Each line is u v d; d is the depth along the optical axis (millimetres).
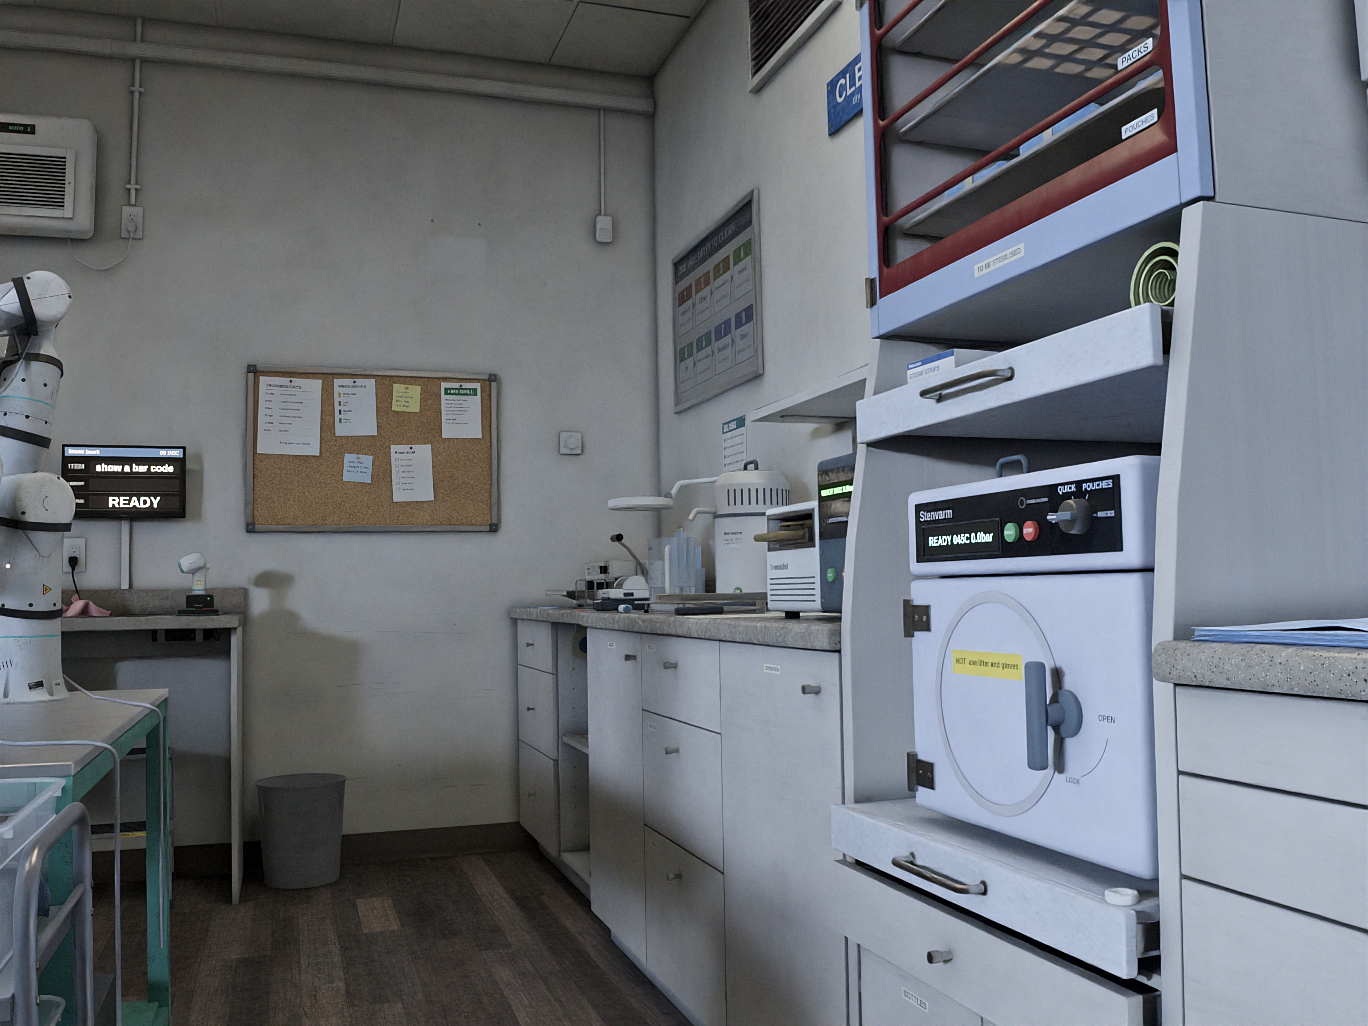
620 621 2798
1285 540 1139
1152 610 1151
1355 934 881
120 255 4053
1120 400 1449
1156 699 1103
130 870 3928
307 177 4282
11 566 2083
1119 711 1171
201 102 4175
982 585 1407
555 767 3808
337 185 4316
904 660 1741
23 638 2081
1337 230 1192
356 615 4238
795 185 3408
